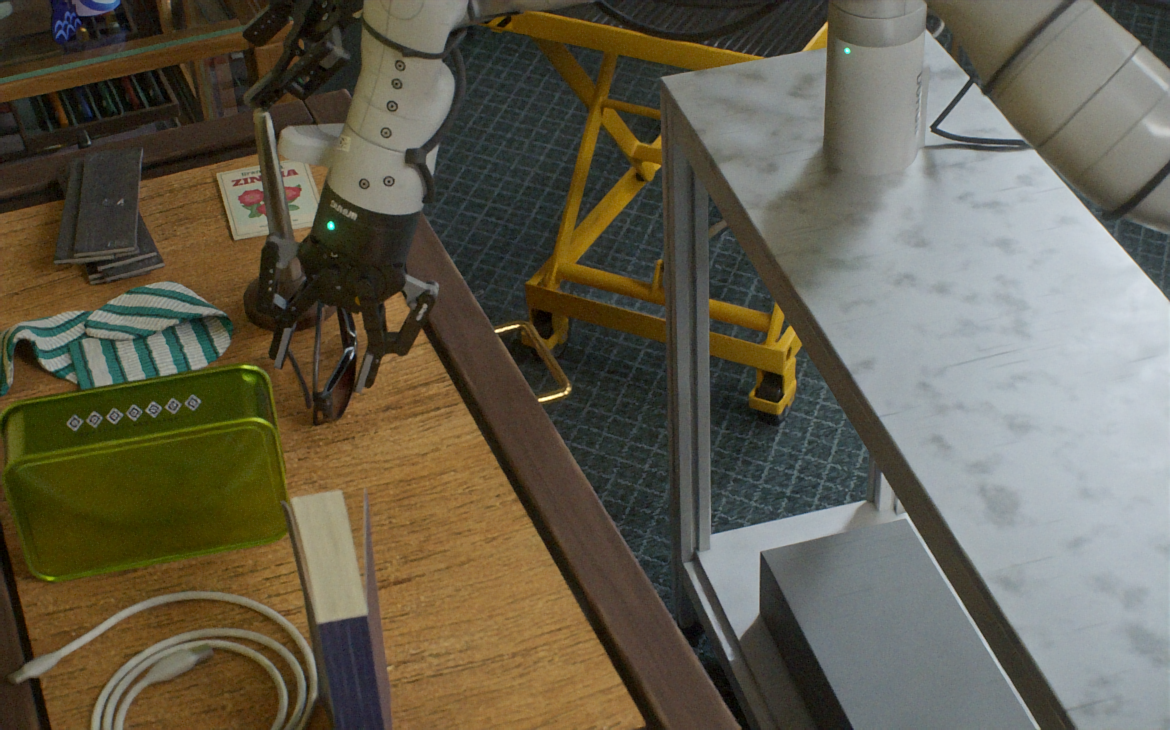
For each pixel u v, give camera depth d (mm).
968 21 1271
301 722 1297
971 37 1272
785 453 2862
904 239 1854
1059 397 1661
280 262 1510
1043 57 1225
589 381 3015
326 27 1573
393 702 1314
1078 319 1745
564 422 2941
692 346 2302
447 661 1342
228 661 1351
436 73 1406
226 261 1732
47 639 1376
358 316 1659
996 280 1796
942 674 2175
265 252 1506
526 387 1562
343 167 1454
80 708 1323
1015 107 1244
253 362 1616
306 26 1588
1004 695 2147
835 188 1928
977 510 1556
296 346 1630
